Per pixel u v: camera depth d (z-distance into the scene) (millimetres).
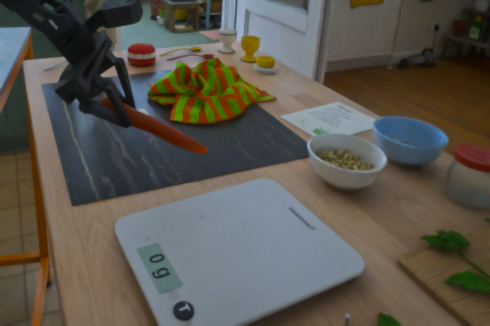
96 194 556
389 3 3544
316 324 388
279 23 2688
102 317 390
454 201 561
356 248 478
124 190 565
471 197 570
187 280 408
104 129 721
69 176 592
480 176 617
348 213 534
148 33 4701
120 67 616
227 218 493
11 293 1493
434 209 545
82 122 743
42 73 962
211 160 638
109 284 424
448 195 573
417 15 3858
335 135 626
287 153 662
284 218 495
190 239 460
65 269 441
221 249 447
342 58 3537
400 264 453
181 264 427
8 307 1440
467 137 2633
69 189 564
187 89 825
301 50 2530
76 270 440
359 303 410
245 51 1066
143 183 580
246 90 828
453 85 3447
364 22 3510
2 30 1213
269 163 634
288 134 719
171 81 823
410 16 3831
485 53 4191
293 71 1012
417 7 3828
